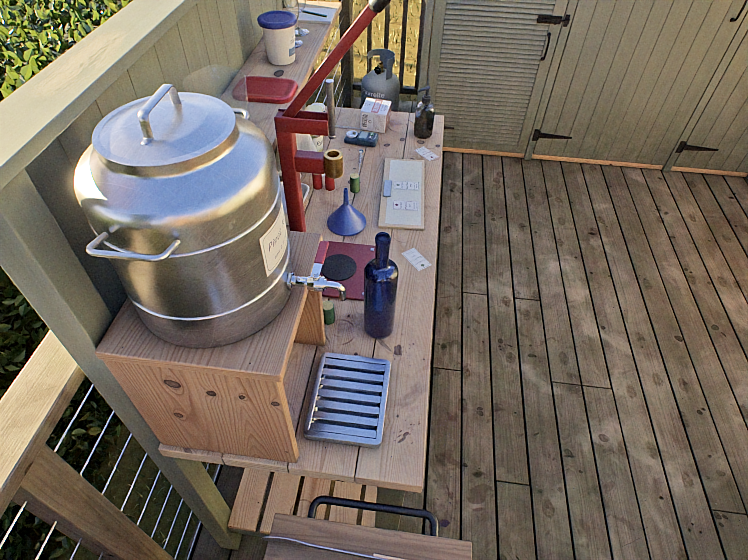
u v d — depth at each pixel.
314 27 1.490
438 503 1.738
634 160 3.084
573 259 2.574
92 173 0.586
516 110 2.963
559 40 2.631
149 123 0.563
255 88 1.203
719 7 2.417
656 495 1.763
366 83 3.160
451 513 1.715
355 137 1.731
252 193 0.607
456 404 2.000
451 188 2.974
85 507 0.915
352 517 1.498
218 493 1.381
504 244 2.645
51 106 0.603
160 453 1.057
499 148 3.152
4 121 0.579
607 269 2.527
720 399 2.027
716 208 2.873
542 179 3.047
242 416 0.842
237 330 0.733
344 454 0.981
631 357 2.163
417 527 1.684
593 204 2.885
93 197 0.574
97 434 1.866
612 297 2.399
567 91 2.825
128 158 0.559
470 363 2.134
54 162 0.673
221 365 0.725
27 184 0.590
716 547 1.649
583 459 1.851
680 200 2.921
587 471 1.820
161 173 0.561
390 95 3.173
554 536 1.668
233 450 0.961
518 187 2.989
